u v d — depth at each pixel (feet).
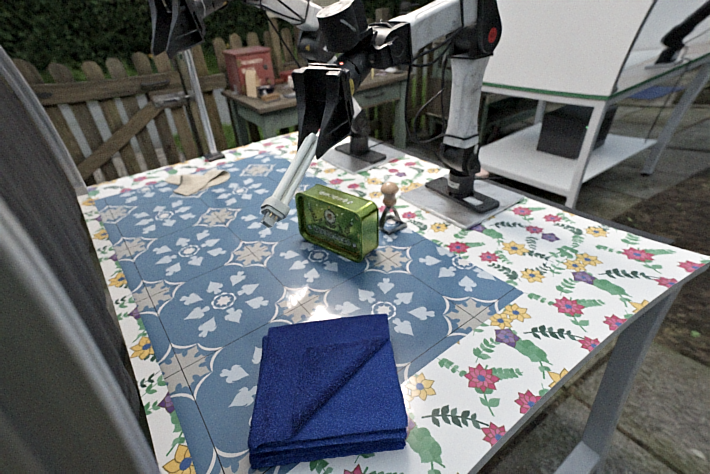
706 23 8.105
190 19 2.537
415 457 1.567
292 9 3.116
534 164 8.402
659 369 4.993
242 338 2.153
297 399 1.669
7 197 1.222
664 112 12.475
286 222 3.197
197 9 2.562
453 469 1.526
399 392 1.674
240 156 4.586
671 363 5.067
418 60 11.344
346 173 3.969
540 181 7.762
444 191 3.334
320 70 1.840
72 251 1.862
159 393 1.904
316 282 2.512
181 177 3.947
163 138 8.099
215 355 2.067
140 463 0.563
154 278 2.677
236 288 2.520
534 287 2.345
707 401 4.733
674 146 10.361
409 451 1.587
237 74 7.565
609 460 4.170
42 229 1.375
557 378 1.828
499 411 1.706
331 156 4.309
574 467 3.418
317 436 1.553
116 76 7.265
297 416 1.593
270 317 2.273
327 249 2.809
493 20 2.498
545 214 3.031
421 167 3.961
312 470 1.553
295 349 1.946
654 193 8.486
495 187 3.398
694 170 9.206
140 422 4.772
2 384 0.441
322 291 2.433
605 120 8.489
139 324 2.313
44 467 0.488
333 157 4.279
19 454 0.461
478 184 3.470
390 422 1.564
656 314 2.684
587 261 2.521
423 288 2.394
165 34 2.618
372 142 4.599
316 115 2.041
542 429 4.371
